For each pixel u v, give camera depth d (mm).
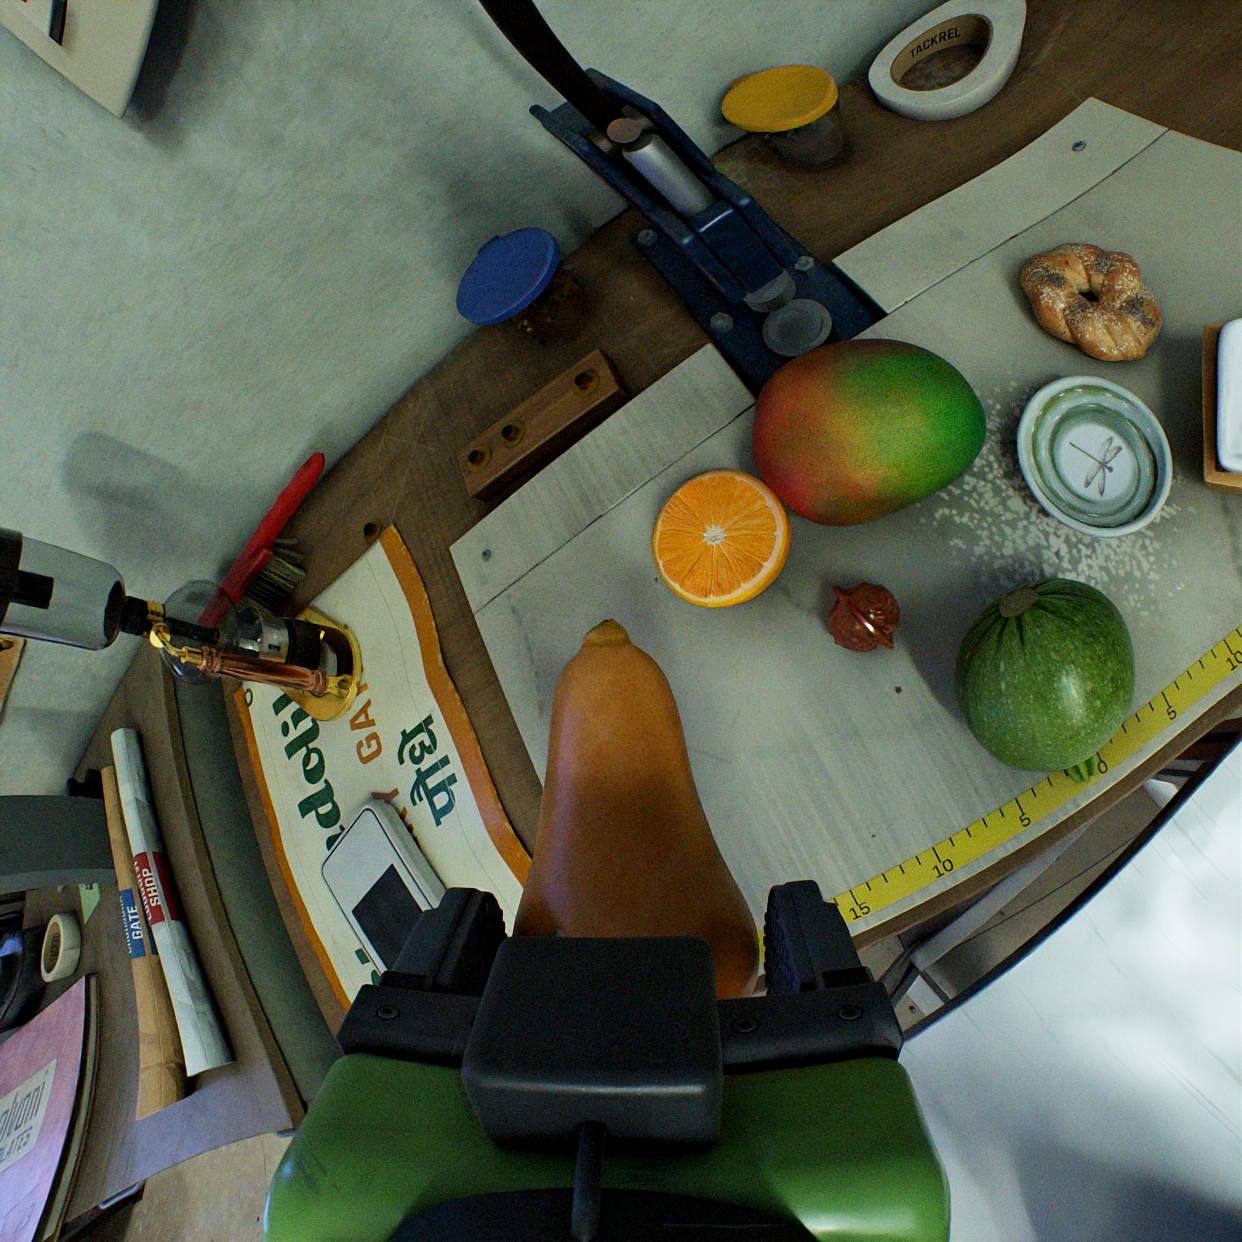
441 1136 77
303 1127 77
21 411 466
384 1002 112
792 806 392
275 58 352
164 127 359
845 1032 101
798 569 417
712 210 320
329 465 744
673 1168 72
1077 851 946
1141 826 892
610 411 549
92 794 818
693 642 441
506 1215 60
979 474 371
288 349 586
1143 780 321
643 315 557
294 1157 72
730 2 420
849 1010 107
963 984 988
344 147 424
